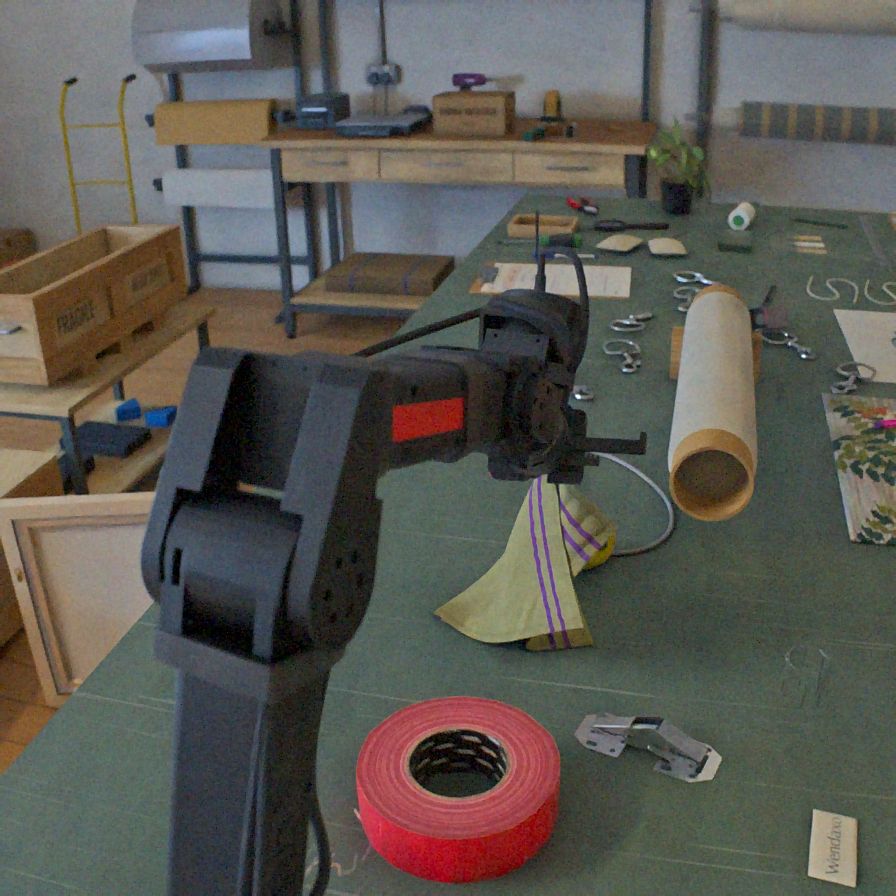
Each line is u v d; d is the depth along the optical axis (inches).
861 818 29.30
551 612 35.34
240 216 200.44
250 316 190.36
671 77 168.21
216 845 16.43
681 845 28.84
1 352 103.42
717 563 42.97
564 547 34.42
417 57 177.95
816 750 32.18
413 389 19.08
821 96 162.89
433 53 176.92
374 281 174.52
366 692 35.93
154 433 128.63
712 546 44.25
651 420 56.69
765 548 43.92
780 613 39.41
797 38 159.94
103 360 114.07
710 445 40.83
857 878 27.21
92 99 197.53
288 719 16.39
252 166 195.16
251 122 177.51
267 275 204.55
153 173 201.23
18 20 194.02
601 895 27.30
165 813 30.52
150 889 27.74
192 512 16.27
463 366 21.14
